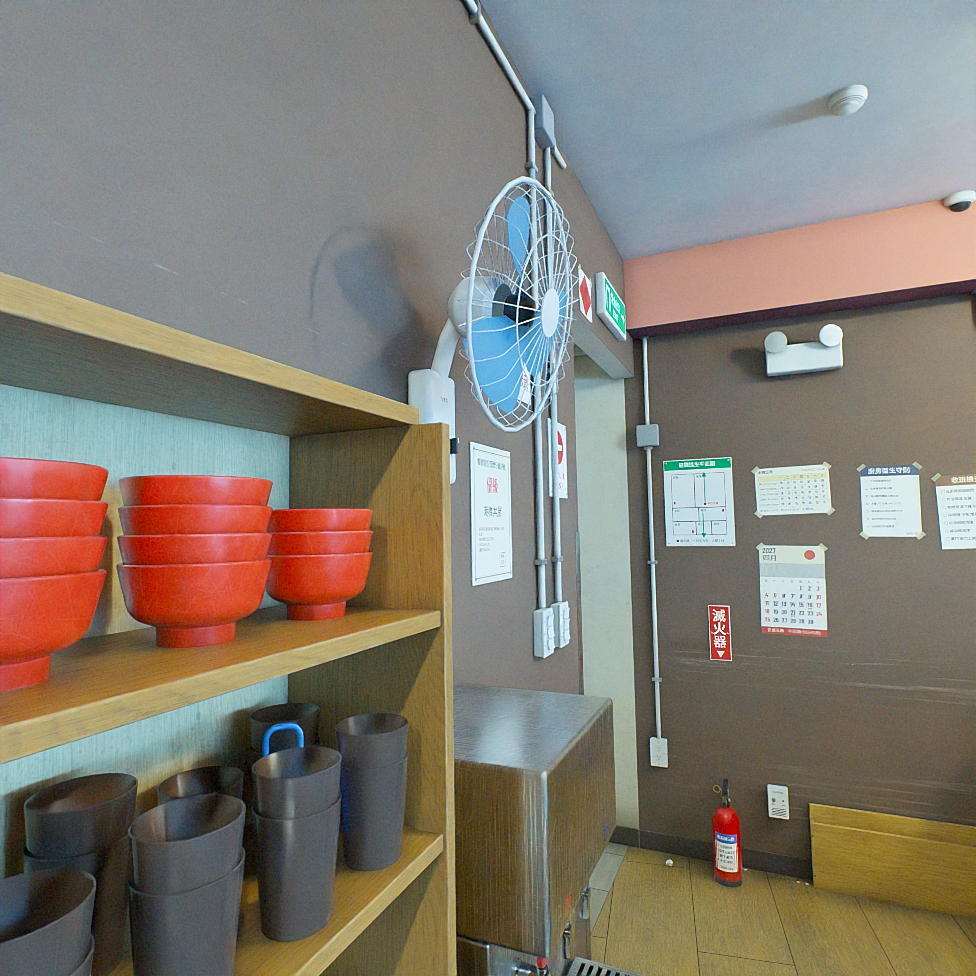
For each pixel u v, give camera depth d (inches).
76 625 15.06
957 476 98.37
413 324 44.25
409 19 45.75
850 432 104.79
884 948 86.35
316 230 34.90
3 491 13.67
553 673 68.62
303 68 34.52
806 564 106.22
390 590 28.16
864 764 101.14
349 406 24.02
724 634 110.70
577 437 124.05
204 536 18.61
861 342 104.92
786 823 105.15
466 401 51.60
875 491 102.75
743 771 108.29
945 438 99.35
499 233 60.01
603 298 93.85
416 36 46.61
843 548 104.18
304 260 33.86
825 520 105.51
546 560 65.32
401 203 43.50
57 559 14.41
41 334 14.67
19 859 19.30
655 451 117.69
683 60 66.19
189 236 27.03
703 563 113.01
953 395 99.26
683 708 112.91
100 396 21.35
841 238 101.15
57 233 21.91
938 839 96.01
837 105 71.95
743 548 110.44
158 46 26.04
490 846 30.41
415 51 46.36
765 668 107.86
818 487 106.19
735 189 91.96
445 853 26.29
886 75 68.98
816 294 102.15
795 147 81.93
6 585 13.49
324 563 23.86
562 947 35.48
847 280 100.44
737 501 111.31
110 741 22.10
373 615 25.74
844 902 96.94
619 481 120.12
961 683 96.62
